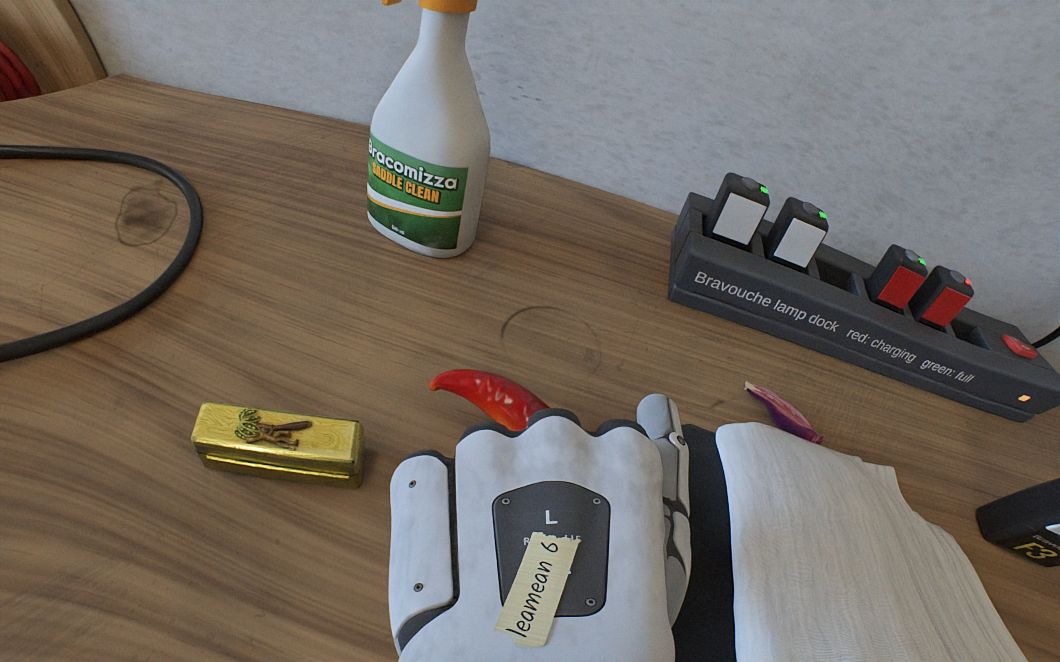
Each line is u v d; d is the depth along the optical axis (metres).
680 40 0.387
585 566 0.117
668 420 0.200
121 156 0.373
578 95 0.441
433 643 0.099
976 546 0.285
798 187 0.444
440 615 0.107
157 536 0.202
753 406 0.335
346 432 0.237
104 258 0.306
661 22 0.381
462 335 0.328
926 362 0.363
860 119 0.385
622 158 0.471
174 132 0.425
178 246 0.328
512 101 0.457
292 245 0.352
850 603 0.202
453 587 0.116
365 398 0.284
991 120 0.354
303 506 0.234
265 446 0.222
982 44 0.325
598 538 0.125
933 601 0.223
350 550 0.225
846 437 0.331
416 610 0.109
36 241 0.303
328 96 0.487
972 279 0.447
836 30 0.345
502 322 0.342
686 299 0.383
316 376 0.286
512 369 0.318
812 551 0.219
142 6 0.450
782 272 0.366
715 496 0.252
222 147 0.419
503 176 0.459
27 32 0.485
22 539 0.191
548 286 0.374
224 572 0.201
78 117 0.414
